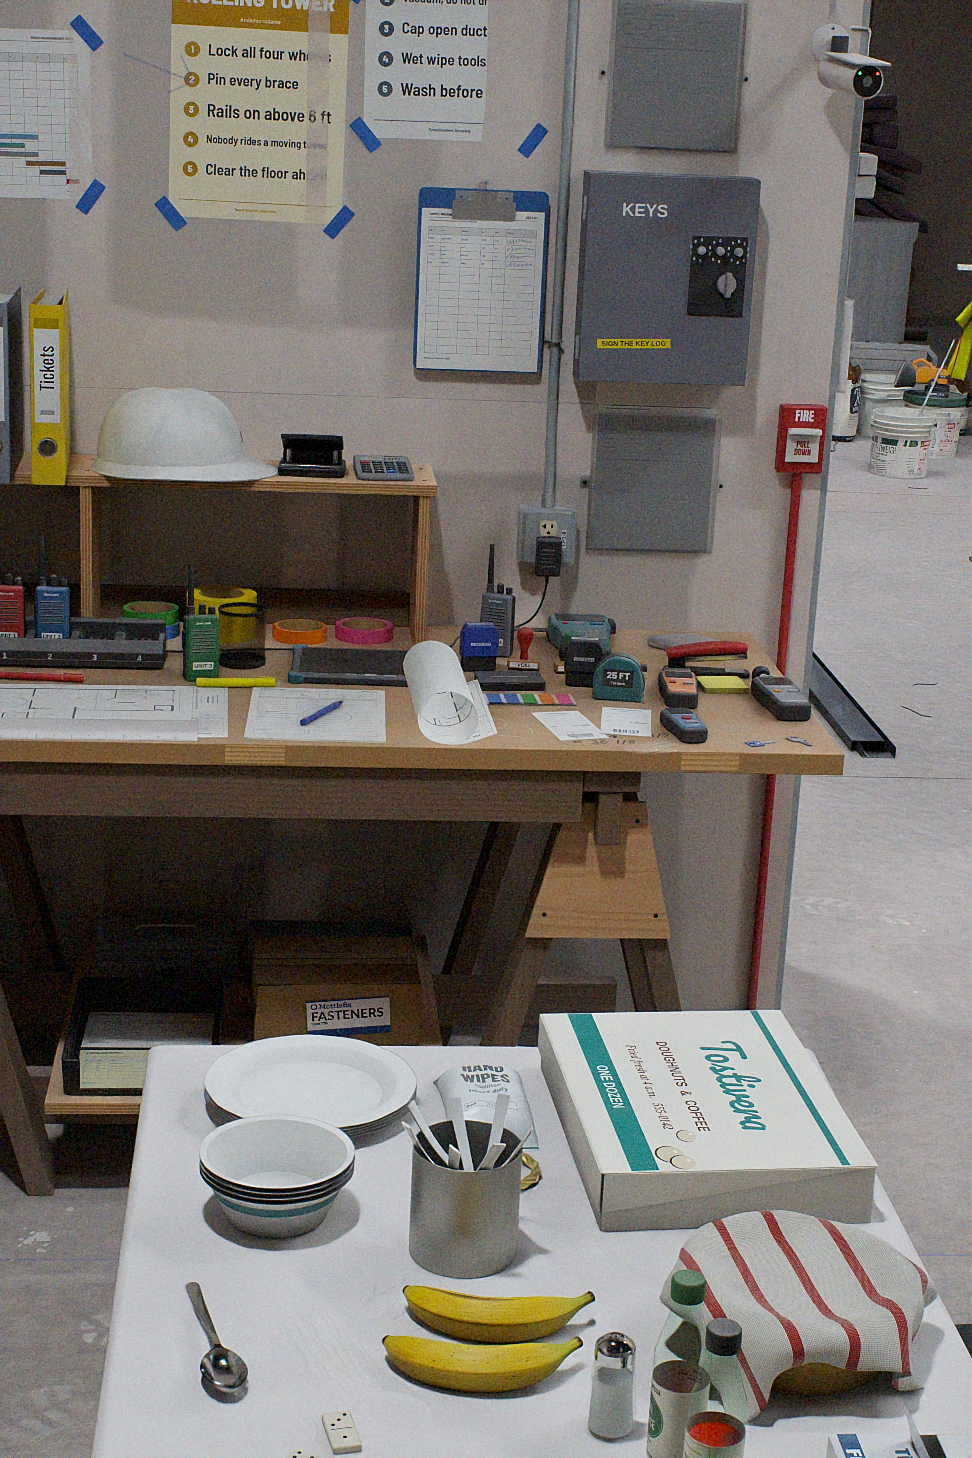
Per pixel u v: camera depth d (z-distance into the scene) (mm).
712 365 3934
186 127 3821
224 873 4220
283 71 3808
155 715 3479
